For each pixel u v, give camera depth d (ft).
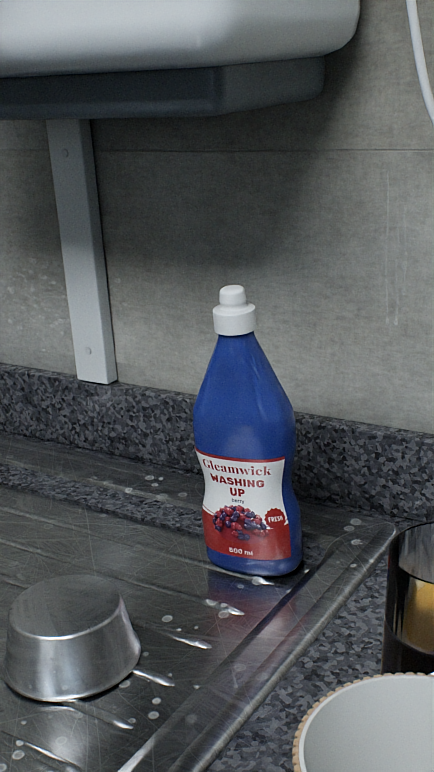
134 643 2.050
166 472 2.897
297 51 1.993
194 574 2.371
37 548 2.531
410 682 1.360
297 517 2.288
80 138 2.717
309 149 2.402
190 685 1.958
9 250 3.113
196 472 2.908
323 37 2.032
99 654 1.938
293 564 2.310
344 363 2.560
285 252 2.543
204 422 2.203
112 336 2.977
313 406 2.663
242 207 2.568
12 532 2.646
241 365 2.121
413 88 2.206
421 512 2.511
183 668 2.013
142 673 1.996
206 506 2.323
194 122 2.560
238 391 2.143
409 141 2.253
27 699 1.950
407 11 2.155
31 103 2.126
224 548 2.324
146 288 2.850
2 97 2.166
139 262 2.830
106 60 1.857
